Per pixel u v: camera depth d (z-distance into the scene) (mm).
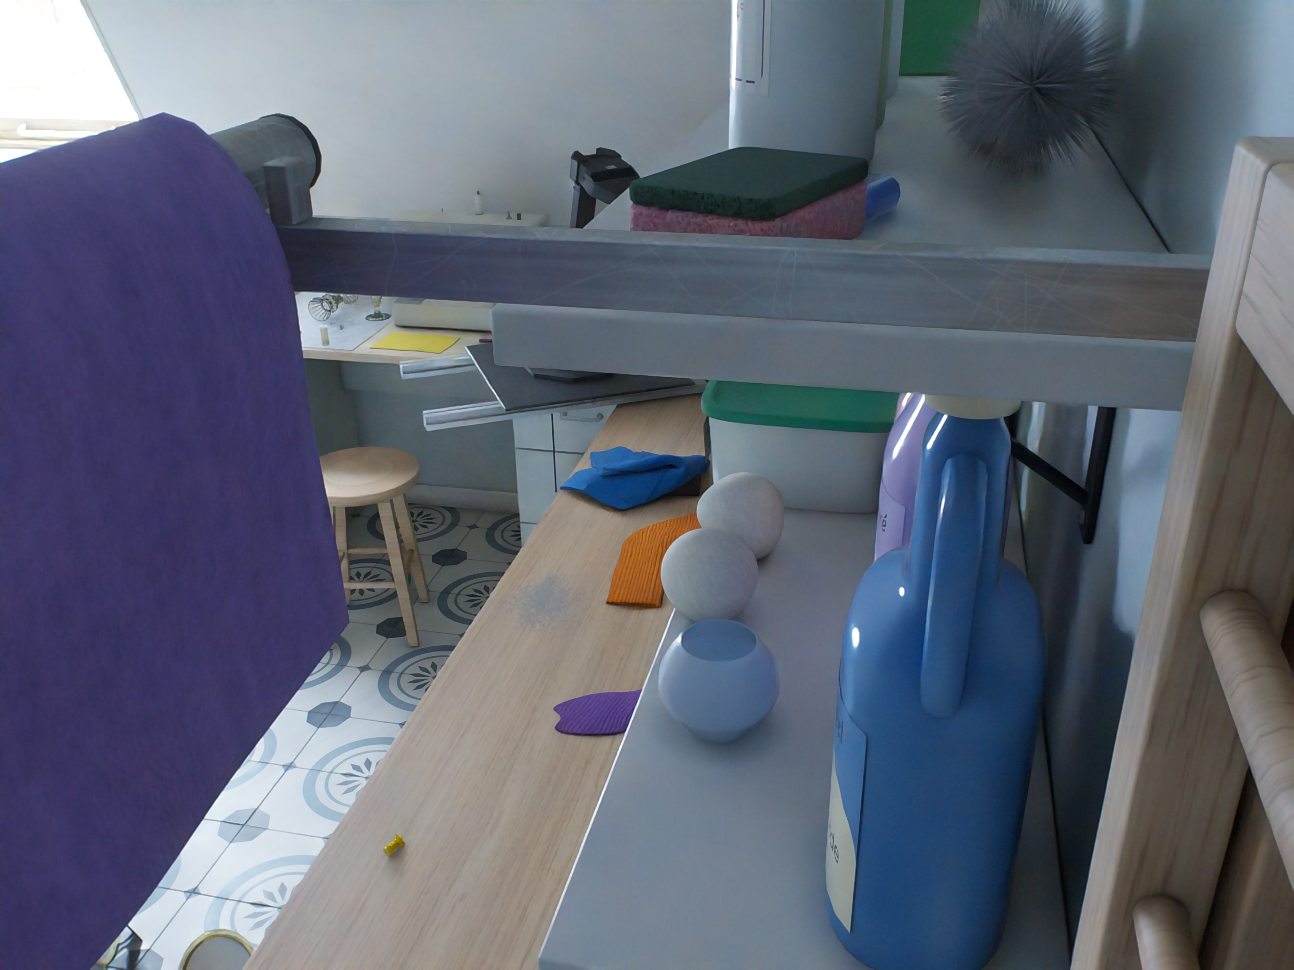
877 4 604
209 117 3386
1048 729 710
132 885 275
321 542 358
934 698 475
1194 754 251
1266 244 195
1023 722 487
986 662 488
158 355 272
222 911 2350
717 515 879
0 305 235
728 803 661
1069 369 387
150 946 2273
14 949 247
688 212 451
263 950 1109
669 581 815
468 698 1460
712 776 682
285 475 332
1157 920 262
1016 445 607
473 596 3419
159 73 3300
